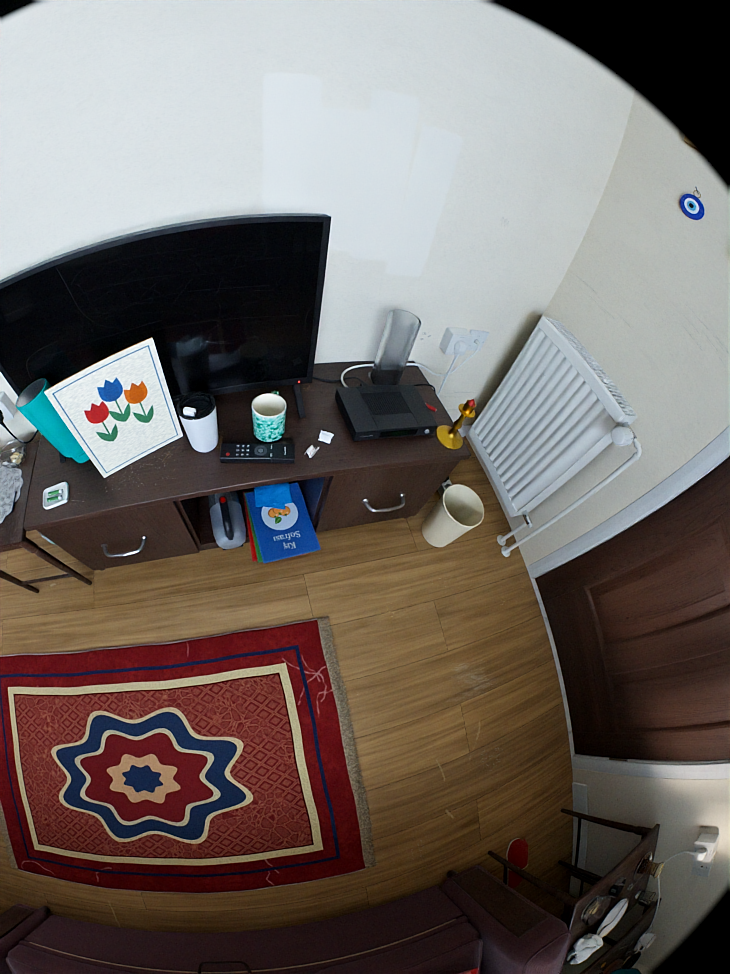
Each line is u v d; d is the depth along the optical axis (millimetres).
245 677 989
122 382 576
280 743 906
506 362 951
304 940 506
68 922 514
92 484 753
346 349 882
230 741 909
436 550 1154
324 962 393
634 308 386
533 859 628
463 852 703
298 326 643
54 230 411
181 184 403
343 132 319
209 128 300
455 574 1115
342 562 1141
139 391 618
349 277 661
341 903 662
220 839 774
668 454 436
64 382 498
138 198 409
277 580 1119
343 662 1008
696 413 313
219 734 918
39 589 1106
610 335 508
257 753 894
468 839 723
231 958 446
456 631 1032
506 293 676
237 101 251
